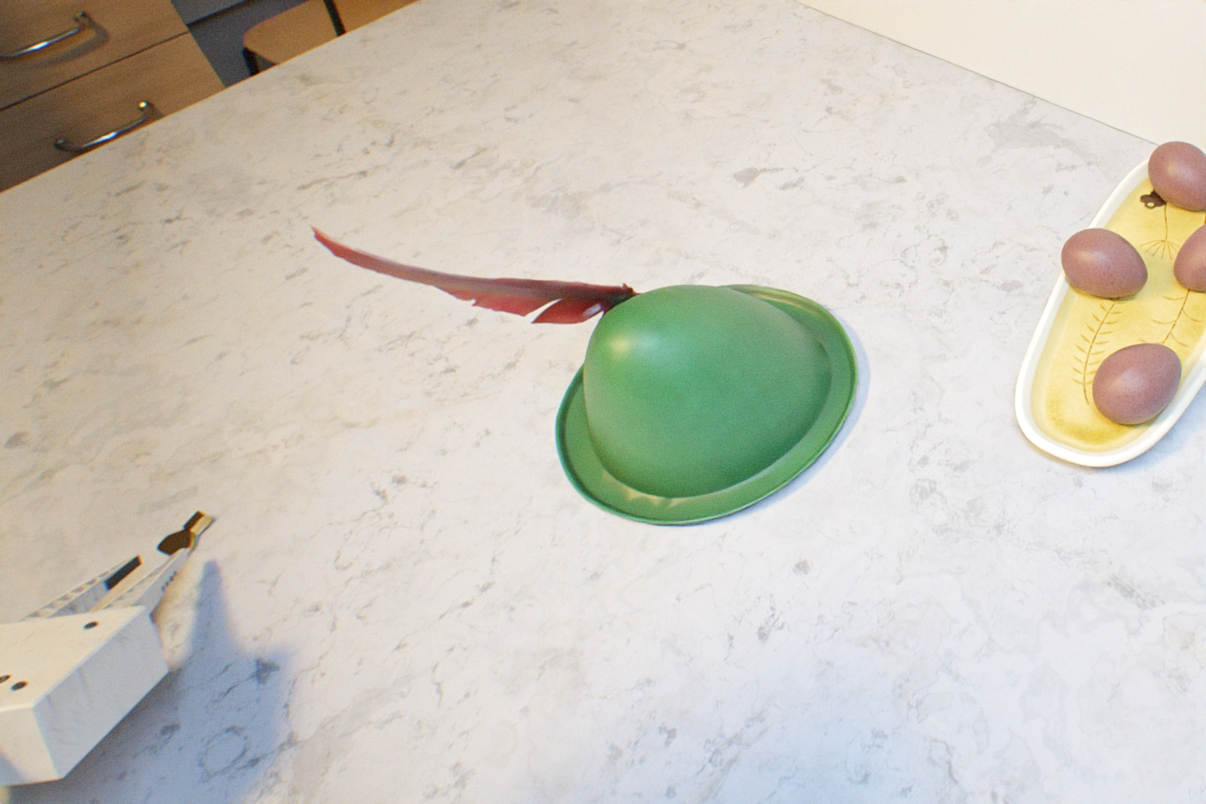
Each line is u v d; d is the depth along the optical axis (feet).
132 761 2.093
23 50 5.042
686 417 2.399
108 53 5.441
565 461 2.586
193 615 2.324
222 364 2.874
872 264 3.128
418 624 2.300
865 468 2.586
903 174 3.445
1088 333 2.856
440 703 2.170
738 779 2.049
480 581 2.375
